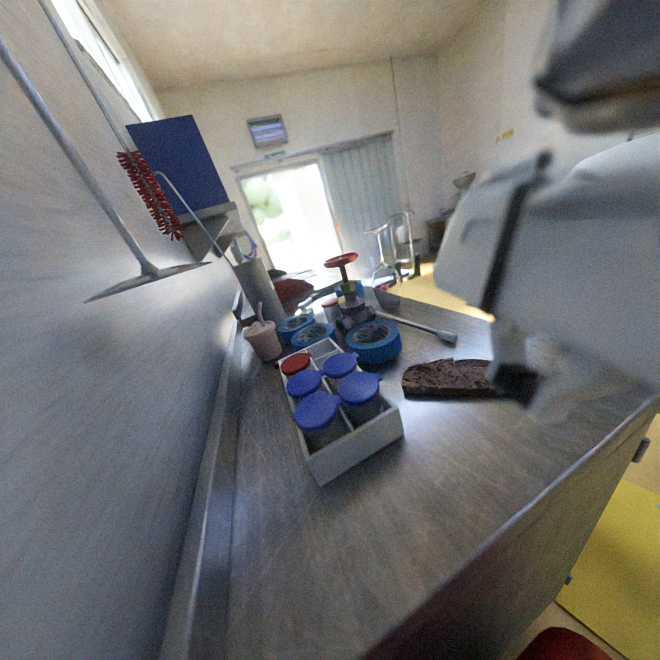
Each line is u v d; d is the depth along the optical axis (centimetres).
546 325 9.8
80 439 19.7
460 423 25.9
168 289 51.7
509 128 304.3
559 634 25.3
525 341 13.3
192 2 178.3
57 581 14.6
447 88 353.1
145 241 50.9
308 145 321.7
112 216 23.4
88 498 18.3
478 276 13.8
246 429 35.2
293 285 97.8
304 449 23.4
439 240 465.6
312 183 443.7
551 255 9.6
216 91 267.8
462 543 17.2
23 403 16.9
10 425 15.7
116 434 23.2
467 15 288.1
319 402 24.7
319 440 23.2
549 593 44.3
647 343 6.8
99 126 54.2
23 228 23.2
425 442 25.1
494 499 19.0
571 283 8.9
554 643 24.8
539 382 11.5
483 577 19.1
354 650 14.3
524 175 12.3
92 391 22.7
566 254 9.1
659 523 67.0
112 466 21.3
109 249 36.2
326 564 18.4
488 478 20.4
